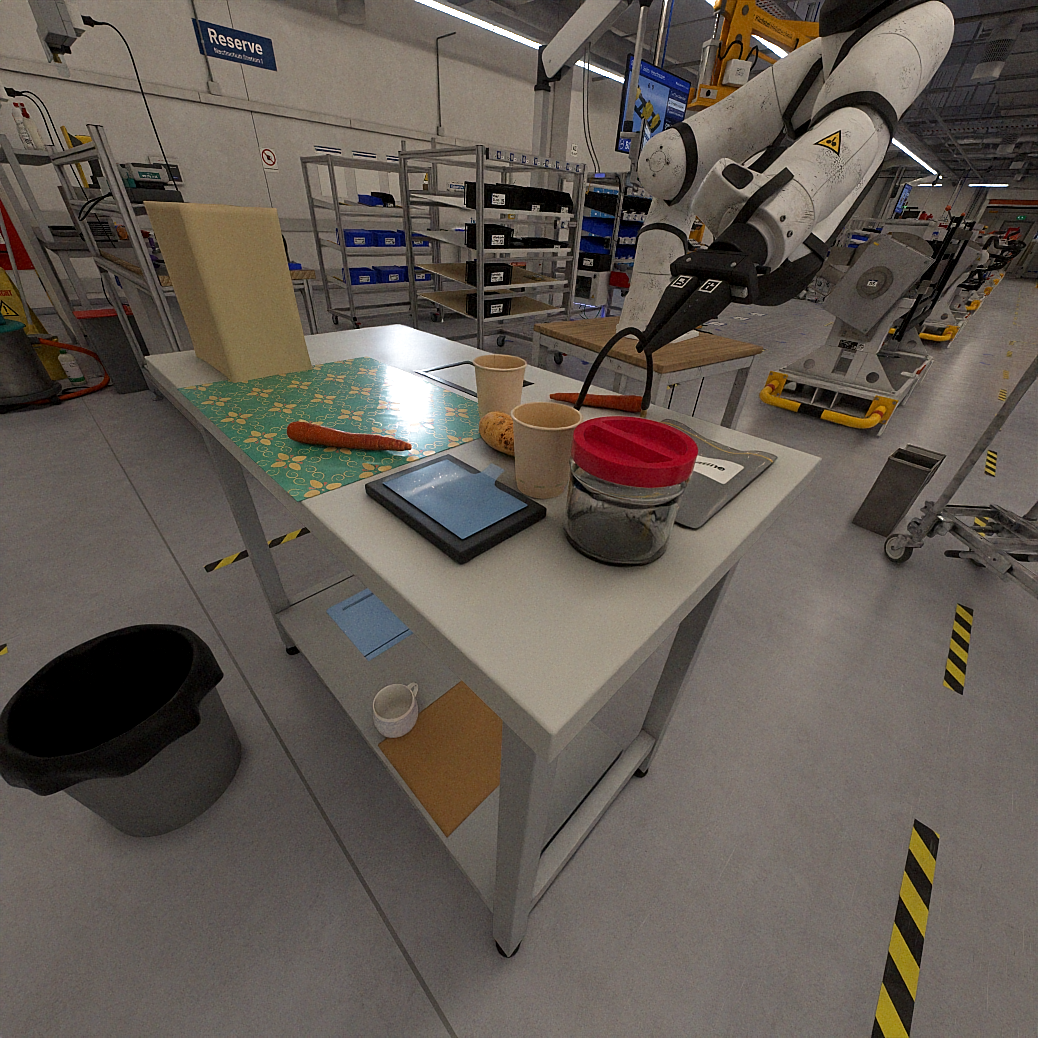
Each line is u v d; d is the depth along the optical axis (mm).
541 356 1199
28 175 4786
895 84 560
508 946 779
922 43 556
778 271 590
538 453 472
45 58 4549
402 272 5049
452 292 4007
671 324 494
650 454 378
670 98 4250
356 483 520
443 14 6898
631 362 948
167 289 1845
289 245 6765
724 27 4534
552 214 3444
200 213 662
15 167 2560
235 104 5652
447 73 7300
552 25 7290
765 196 462
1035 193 17710
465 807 882
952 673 1446
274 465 544
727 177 479
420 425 666
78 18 1764
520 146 8806
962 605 1718
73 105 4799
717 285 481
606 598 381
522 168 3788
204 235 675
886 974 847
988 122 11192
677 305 510
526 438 467
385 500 470
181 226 673
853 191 602
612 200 4302
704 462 584
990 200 18690
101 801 854
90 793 830
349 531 442
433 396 772
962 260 5339
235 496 1056
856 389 3128
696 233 5432
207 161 5732
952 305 6797
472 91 7704
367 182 7149
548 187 9678
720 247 499
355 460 565
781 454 643
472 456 591
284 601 1279
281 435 615
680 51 10226
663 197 909
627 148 4131
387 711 1036
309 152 6449
